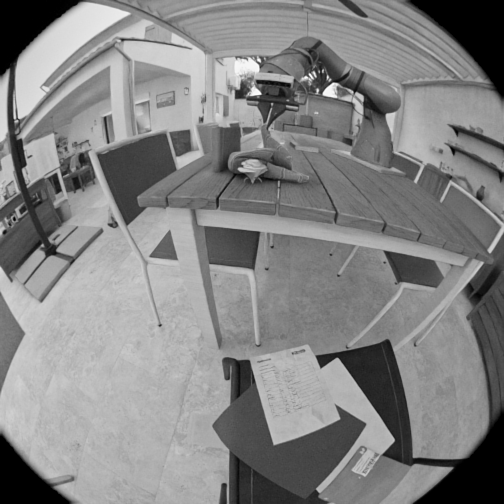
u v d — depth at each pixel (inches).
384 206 12.26
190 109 157.86
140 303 39.07
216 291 43.01
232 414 11.22
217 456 16.84
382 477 3.94
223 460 16.32
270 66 13.25
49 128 120.58
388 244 13.35
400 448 5.78
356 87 19.57
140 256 23.80
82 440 12.04
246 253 25.96
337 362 14.26
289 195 12.02
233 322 36.96
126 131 87.02
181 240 16.34
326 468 6.68
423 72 33.59
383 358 13.72
